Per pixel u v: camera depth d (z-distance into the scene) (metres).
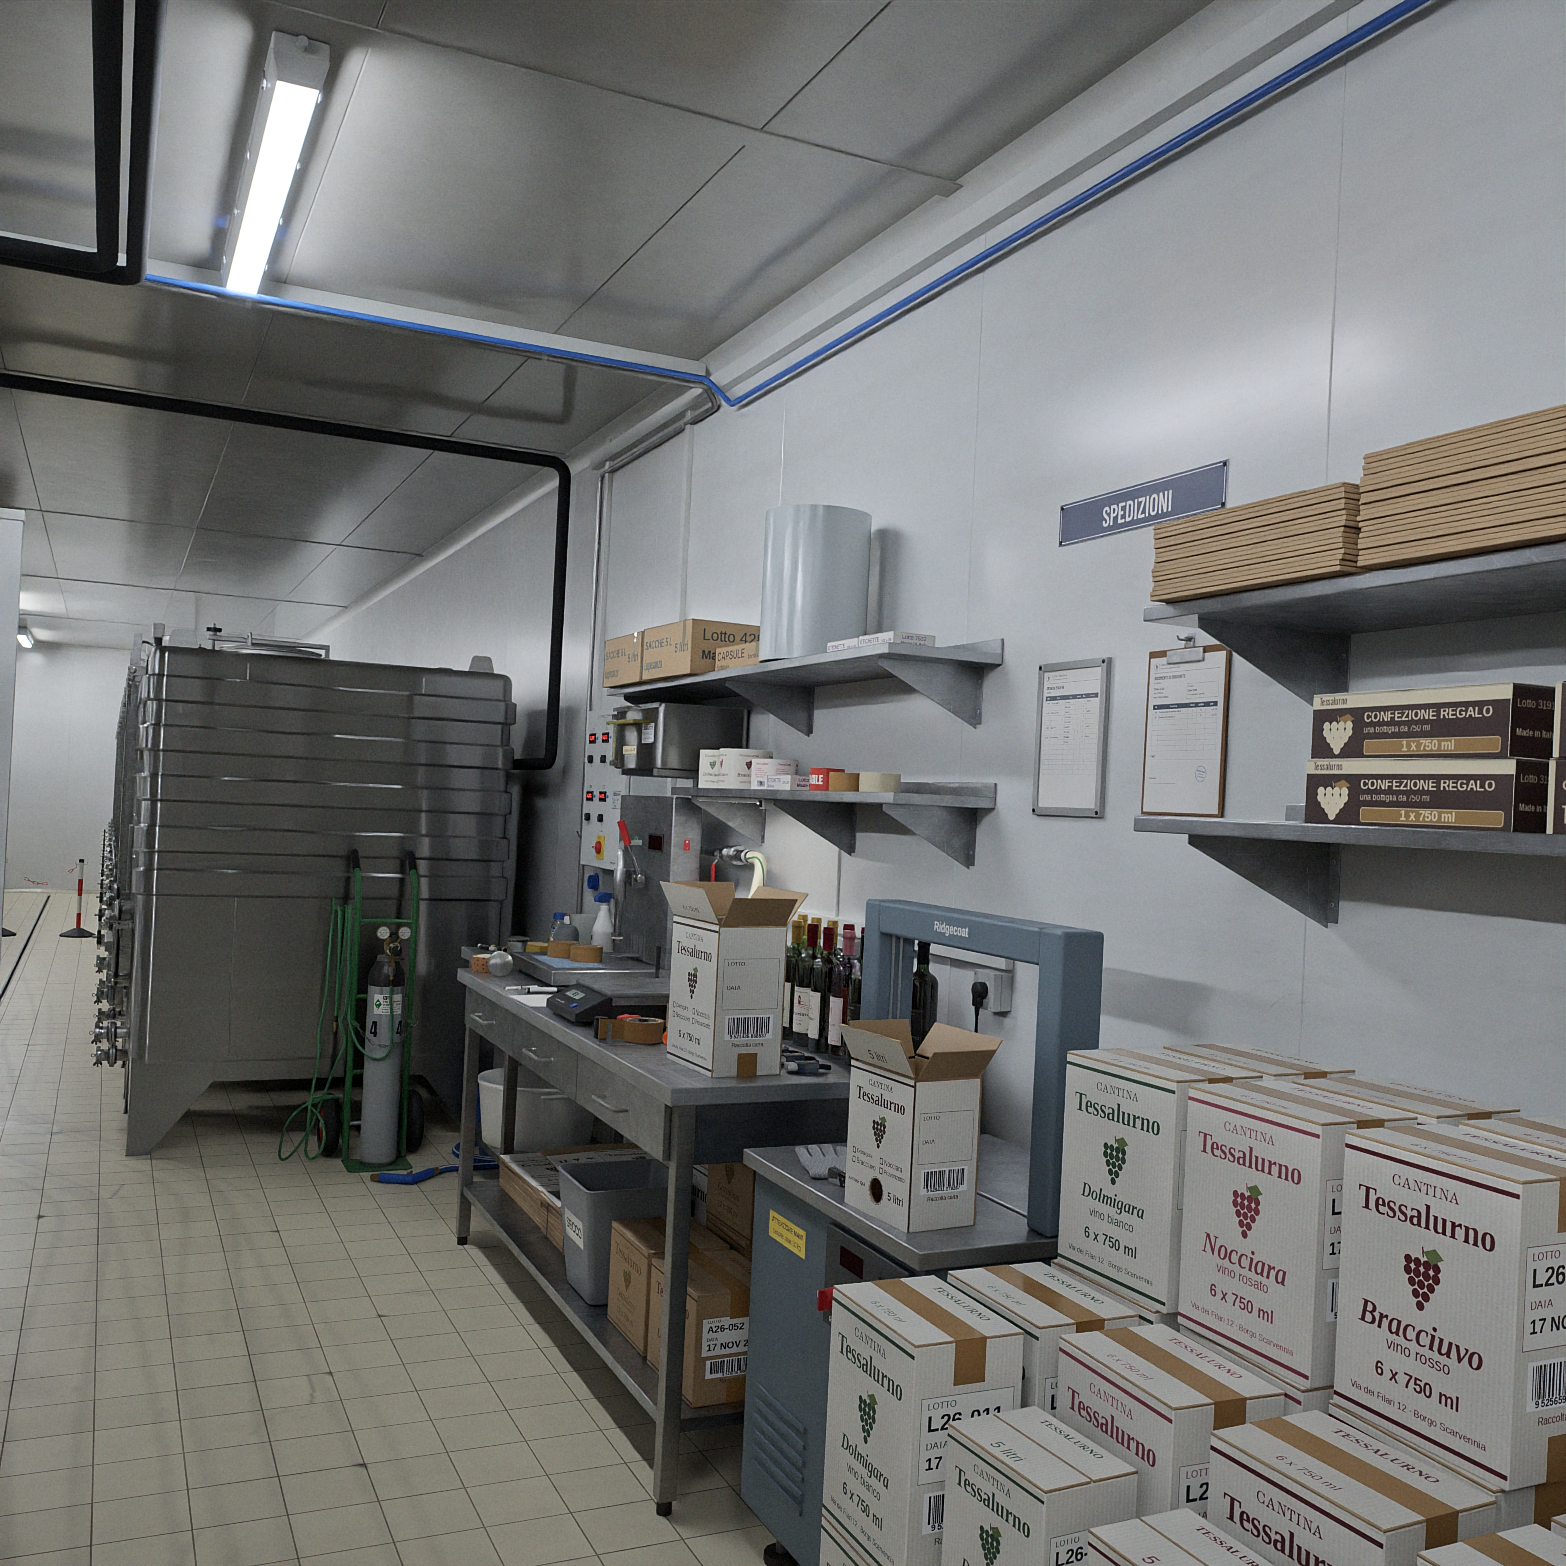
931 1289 2.106
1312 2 2.488
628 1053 3.367
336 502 7.849
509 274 4.263
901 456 3.811
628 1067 3.234
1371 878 2.333
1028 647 3.240
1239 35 2.651
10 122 3.421
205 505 8.122
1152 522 2.866
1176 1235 2.053
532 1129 5.245
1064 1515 1.669
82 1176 5.365
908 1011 2.995
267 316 4.759
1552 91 2.102
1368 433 2.383
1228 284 2.705
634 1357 3.366
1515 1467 1.545
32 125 3.431
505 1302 4.260
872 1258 2.429
